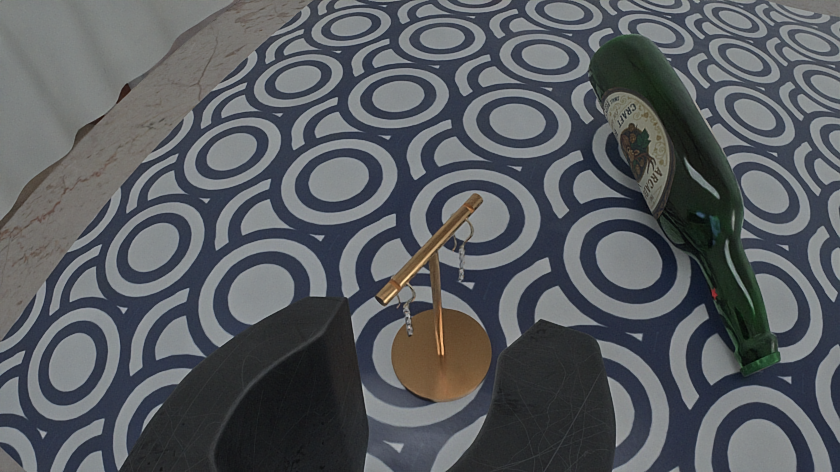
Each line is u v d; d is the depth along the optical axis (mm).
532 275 270
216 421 84
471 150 335
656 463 200
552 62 395
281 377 104
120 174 358
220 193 330
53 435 225
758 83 371
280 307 271
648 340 239
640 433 210
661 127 254
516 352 107
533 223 292
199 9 505
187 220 318
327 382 121
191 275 289
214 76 430
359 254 289
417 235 294
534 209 299
